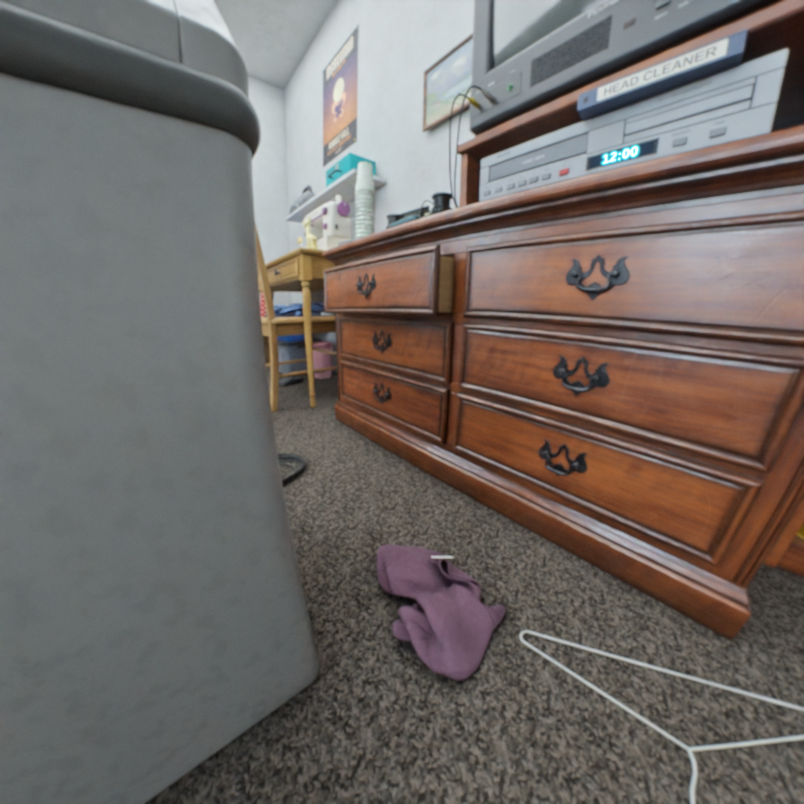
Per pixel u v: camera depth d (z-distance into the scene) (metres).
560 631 0.403
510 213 0.514
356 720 0.302
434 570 0.499
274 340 1.284
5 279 0.108
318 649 0.383
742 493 0.340
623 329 0.426
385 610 0.449
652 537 0.435
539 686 0.333
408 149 1.253
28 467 0.129
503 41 0.444
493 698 0.324
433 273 0.631
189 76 0.125
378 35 1.223
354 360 1.100
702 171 0.301
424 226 0.671
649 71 0.303
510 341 0.589
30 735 0.148
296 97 1.963
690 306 0.352
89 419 0.143
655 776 0.241
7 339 0.114
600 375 0.464
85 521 0.151
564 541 0.563
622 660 0.354
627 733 0.278
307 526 0.642
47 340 0.124
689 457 0.390
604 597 0.453
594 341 0.461
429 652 0.363
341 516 0.680
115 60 0.106
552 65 0.391
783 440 0.300
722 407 0.344
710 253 0.323
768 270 0.285
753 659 0.334
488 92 0.465
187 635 0.209
